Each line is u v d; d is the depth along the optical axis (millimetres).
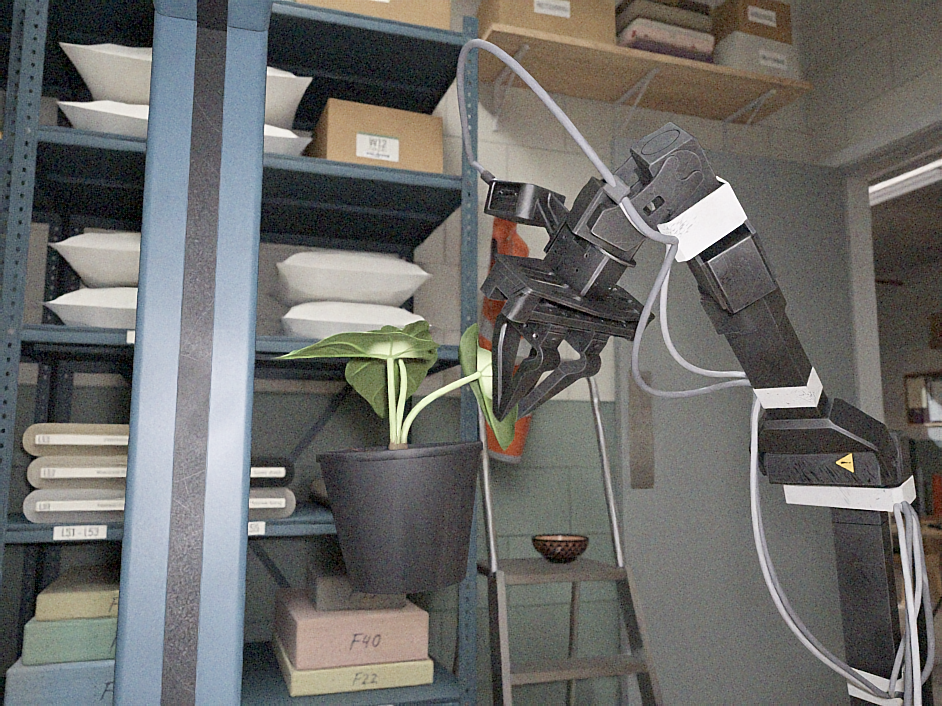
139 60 1607
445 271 2345
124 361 1984
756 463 598
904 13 2476
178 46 486
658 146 492
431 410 2277
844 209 2666
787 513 2445
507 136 2467
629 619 1823
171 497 453
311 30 1761
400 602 1719
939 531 3230
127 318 1591
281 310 2176
